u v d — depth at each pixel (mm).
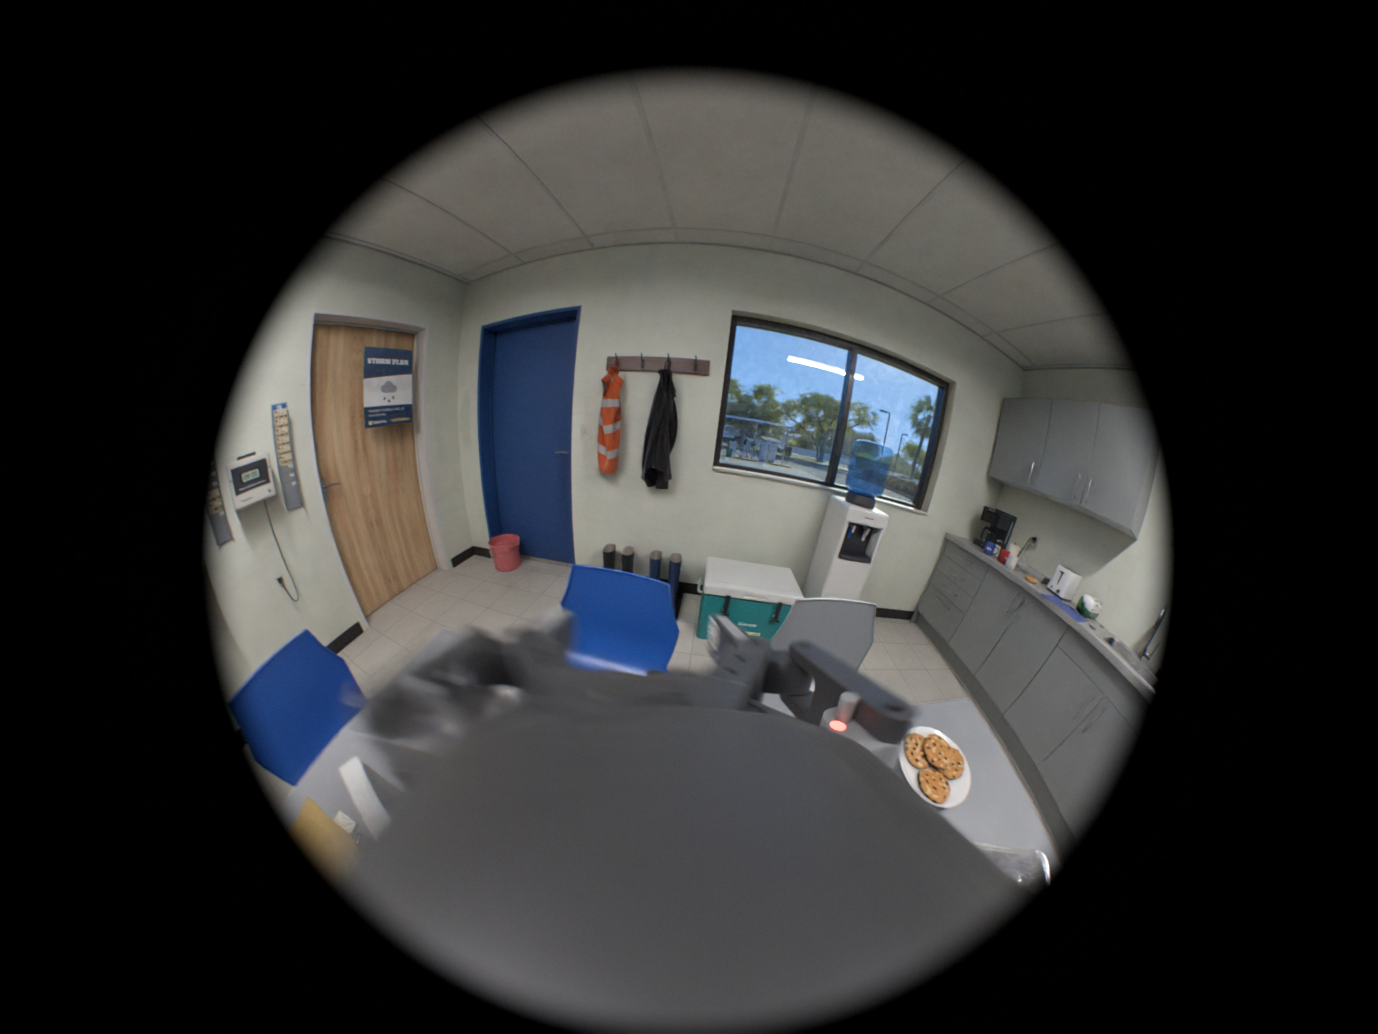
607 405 1559
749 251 1147
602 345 1520
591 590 874
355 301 501
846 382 1547
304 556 675
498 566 2126
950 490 1617
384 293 659
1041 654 753
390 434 1264
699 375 1568
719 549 2060
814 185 504
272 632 426
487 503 2125
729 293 1305
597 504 2011
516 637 84
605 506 2011
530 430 1957
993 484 1506
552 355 1688
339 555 1000
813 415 33139
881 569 1974
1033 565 1161
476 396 1702
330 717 315
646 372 1587
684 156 449
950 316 1041
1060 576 790
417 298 918
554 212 751
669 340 1483
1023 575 1066
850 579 1637
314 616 739
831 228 764
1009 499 1422
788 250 1071
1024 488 1163
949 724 429
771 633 1690
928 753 352
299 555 640
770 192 620
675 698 62
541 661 61
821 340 1453
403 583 1613
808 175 454
